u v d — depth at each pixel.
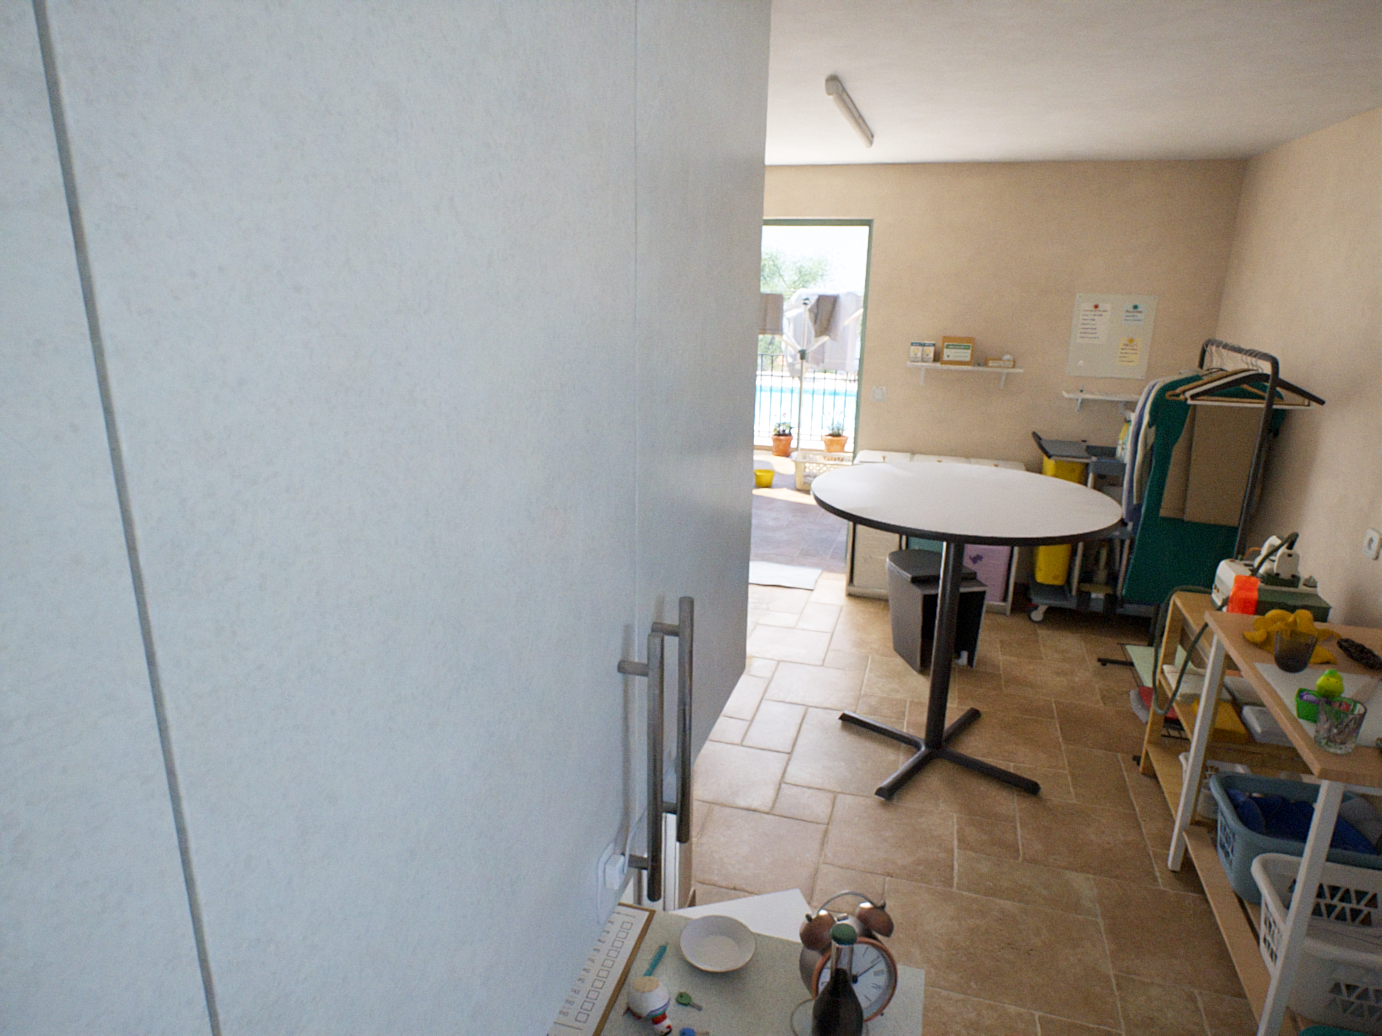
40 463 0.226
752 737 3.543
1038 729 3.646
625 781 0.719
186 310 0.265
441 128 0.383
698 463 0.840
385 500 0.370
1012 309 4.776
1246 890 2.405
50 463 0.229
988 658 4.312
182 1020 0.290
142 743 0.265
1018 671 4.176
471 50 0.399
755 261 0.989
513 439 0.475
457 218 0.401
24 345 0.220
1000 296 4.775
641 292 0.644
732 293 0.903
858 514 2.842
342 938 0.370
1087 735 3.605
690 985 1.184
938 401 5.016
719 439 0.910
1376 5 1.871
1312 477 3.175
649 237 0.649
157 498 0.262
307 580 0.328
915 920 2.557
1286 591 2.717
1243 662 2.241
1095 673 4.170
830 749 3.465
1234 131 3.505
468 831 0.468
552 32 0.472
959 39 2.212
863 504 2.965
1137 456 3.720
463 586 0.439
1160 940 2.496
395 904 0.407
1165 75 2.560
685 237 0.733
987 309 4.812
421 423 0.390
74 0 0.223
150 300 0.253
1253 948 2.249
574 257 0.527
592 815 0.651
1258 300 3.934
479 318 0.429
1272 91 2.747
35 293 0.221
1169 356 4.619
